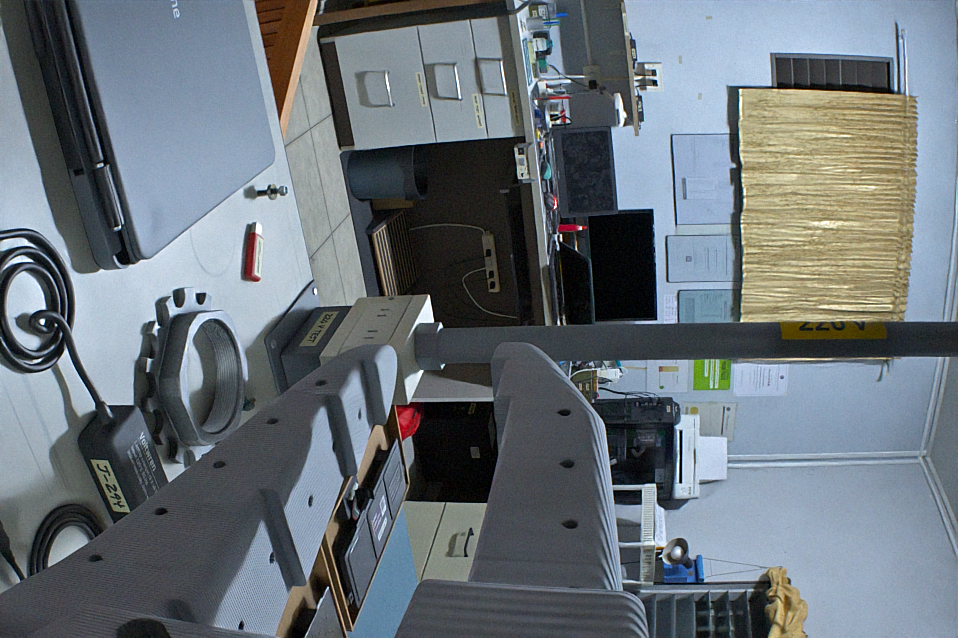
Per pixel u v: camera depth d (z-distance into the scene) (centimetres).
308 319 78.7
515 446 9.3
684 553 319.0
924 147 280.2
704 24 287.6
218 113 56.6
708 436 375.6
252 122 61.9
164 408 54.7
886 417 348.7
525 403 10.0
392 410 85.1
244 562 8.8
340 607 70.5
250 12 67.7
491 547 7.9
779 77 294.1
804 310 332.0
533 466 9.0
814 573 309.2
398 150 302.7
